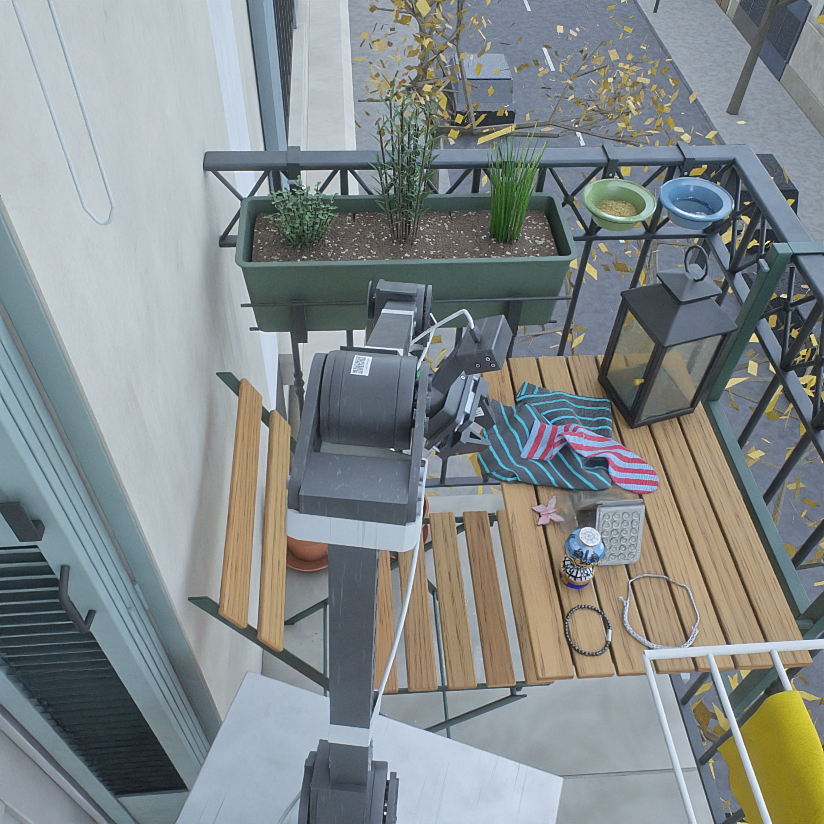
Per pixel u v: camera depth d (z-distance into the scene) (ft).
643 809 5.096
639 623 3.350
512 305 3.998
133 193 2.654
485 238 4.018
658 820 5.058
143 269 2.743
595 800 5.120
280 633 3.408
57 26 1.537
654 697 2.481
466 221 4.125
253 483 3.620
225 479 4.311
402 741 2.937
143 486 2.643
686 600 3.429
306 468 1.663
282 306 3.872
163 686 3.243
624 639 3.300
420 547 4.626
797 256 3.622
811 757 2.360
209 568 3.764
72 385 2.063
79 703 3.278
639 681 5.649
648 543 3.613
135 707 3.354
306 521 1.630
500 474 3.825
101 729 3.384
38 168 1.844
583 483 3.757
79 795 4.054
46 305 1.866
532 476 3.776
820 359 3.543
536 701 5.527
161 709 3.239
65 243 1.998
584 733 5.395
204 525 3.674
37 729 3.292
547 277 3.925
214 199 4.284
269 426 4.028
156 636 3.155
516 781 2.860
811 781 2.336
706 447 4.000
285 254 3.887
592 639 3.295
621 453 3.891
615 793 5.152
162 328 2.987
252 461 3.680
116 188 2.460
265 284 3.825
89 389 2.136
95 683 3.159
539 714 5.468
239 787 2.816
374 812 2.235
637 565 3.535
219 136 4.544
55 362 1.995
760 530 3.850
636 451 3.968
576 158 4.112
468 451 3.261
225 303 4.527
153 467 2.781
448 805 2.799
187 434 3.366
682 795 2.296
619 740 5.373
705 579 3.511
